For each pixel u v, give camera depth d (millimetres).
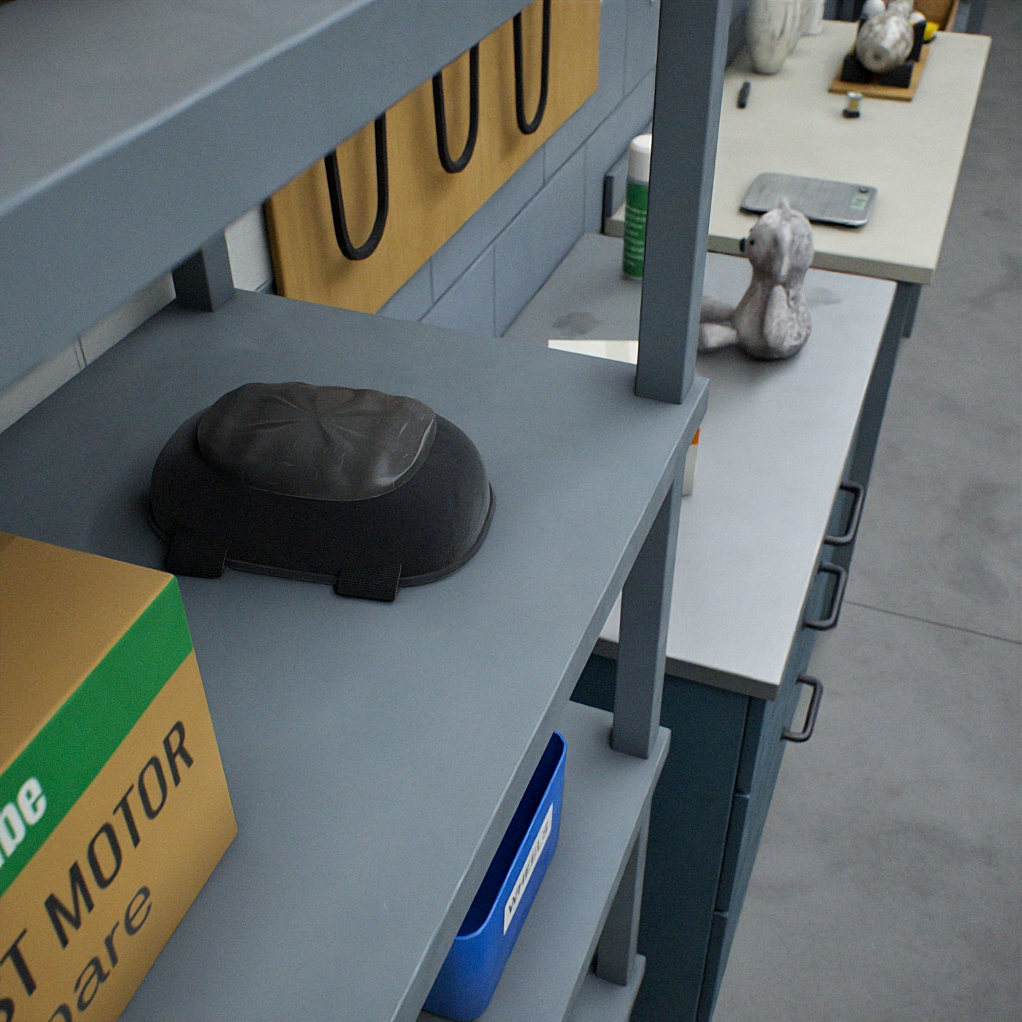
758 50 2686
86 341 893
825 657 2423
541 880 957
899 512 2798
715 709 1261
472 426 814
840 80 2656
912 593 2573
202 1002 484
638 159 1772
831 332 1752
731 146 2388
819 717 2295
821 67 2773
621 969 1282
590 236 2018
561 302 1833
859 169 2289
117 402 842
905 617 2514
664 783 1362
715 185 2234
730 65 2791
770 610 1279
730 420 1570
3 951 390
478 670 630
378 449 674
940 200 2170
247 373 872
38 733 390
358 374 869
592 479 764
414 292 1436
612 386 853
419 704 612
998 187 4292
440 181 1397
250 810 559
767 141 2408
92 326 212
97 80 231
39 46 248
